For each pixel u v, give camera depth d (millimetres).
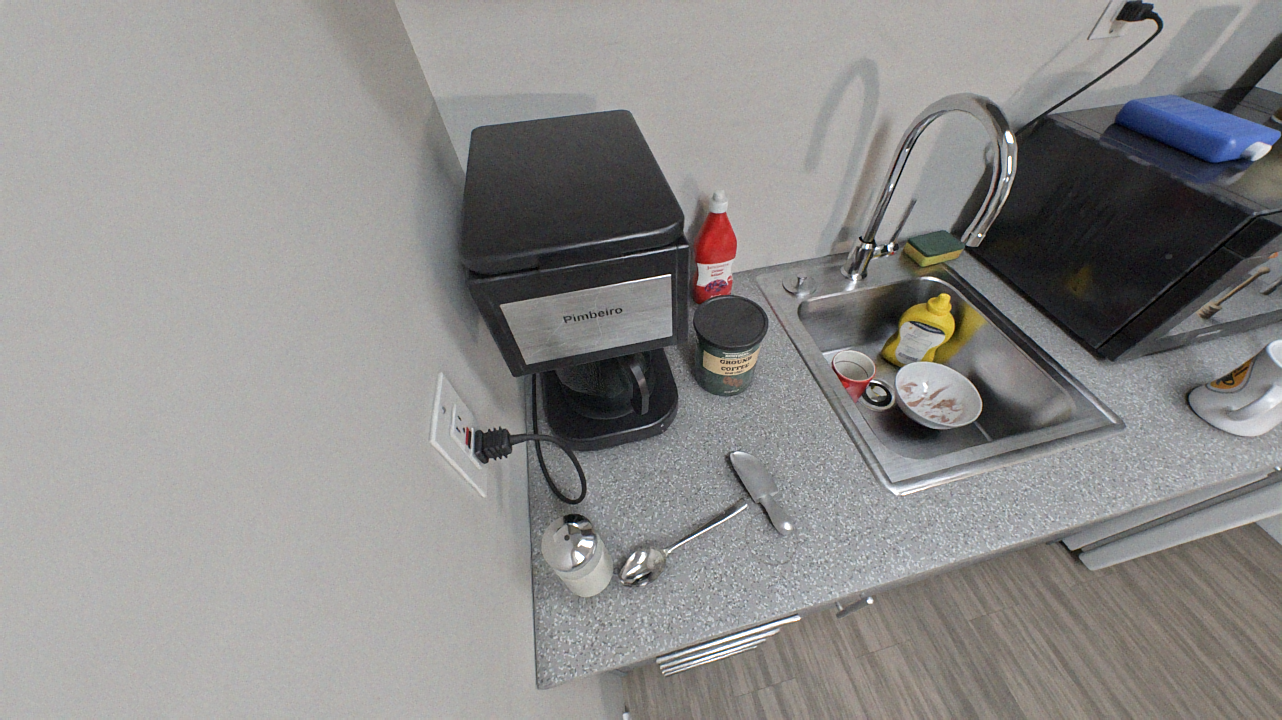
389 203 337
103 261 129
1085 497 557
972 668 1158
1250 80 828
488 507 415
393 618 232
